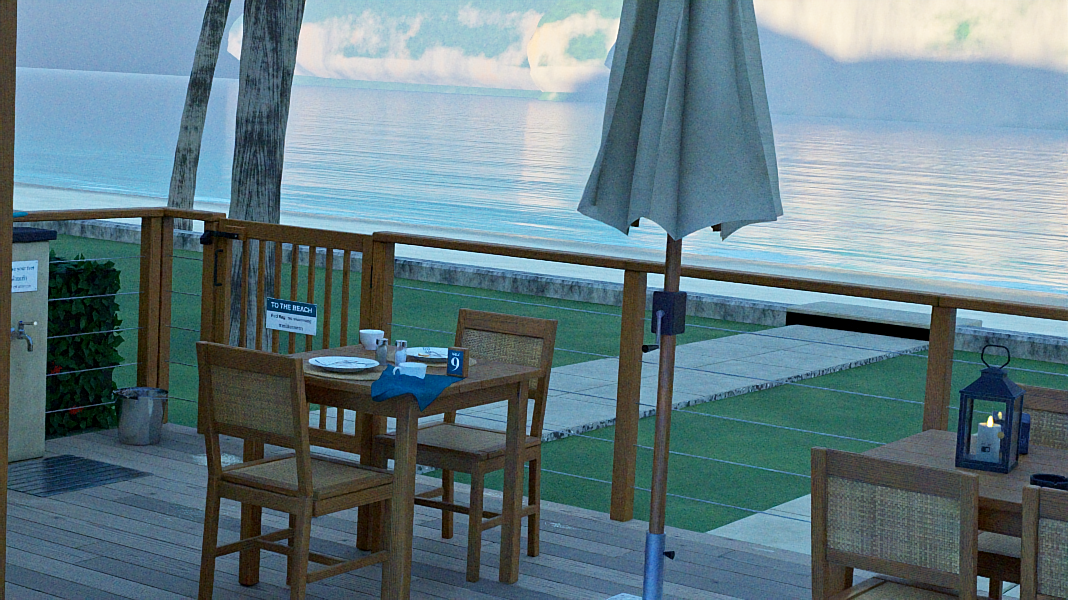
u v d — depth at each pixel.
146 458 7.769
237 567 6.119
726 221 5.156
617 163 5.263
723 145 5.153
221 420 5.480
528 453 6.316
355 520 6.863
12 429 7.522
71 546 6.277
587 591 6.051
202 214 8.243
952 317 6.269
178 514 6.812
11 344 7.469
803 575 6.410
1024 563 3.993
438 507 6.389
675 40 5.097
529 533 6.456
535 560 6.416
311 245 7.920
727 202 5.154
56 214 7.827
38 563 6.041
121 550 6.259
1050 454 4.985
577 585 6.118
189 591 5.806
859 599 4.499
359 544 6.429
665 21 5.108
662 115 5.113
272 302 8.080
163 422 8.550
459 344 6.590
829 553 4.321
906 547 4.201
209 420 5.483
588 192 5.229
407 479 5.504
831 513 4.298
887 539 4.226
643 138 5.151
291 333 8.031
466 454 6.049
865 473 4.214
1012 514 4.394
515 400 6.013
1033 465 4.813
